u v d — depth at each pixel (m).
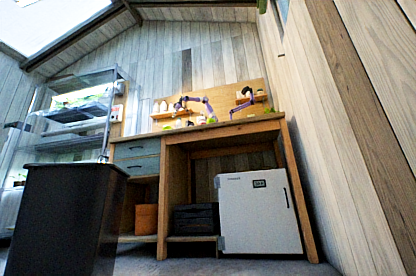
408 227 0.387
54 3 2.355
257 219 1.076
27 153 2.102
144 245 1.536
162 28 2.734
